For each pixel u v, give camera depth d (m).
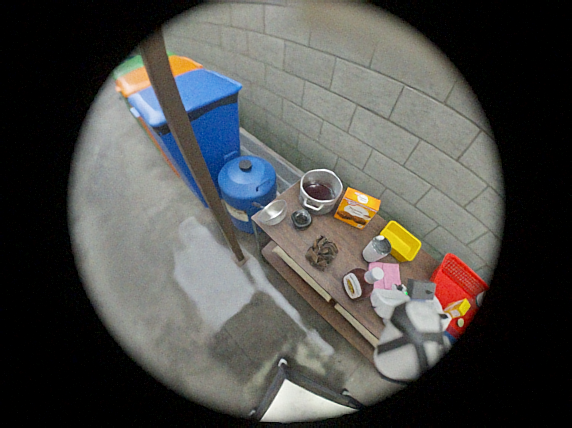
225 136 1.318
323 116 1.426
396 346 0.306
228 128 1.289
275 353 1.146
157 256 1.455
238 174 1.199
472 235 1.069
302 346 1.176
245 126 2.343
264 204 1.288
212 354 1.117
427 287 0.444
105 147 2.166
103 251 1.432
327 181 1.027
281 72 1.446
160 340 1.128
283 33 1.209
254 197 1.184
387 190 1.398
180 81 1.131
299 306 1.318
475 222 1.014
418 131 1.001
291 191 1.056
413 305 0.327
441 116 0.868
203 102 1.011
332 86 1.220
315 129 1.562
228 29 1.525
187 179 1.332
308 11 0.094
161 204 1.731
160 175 1.930
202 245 1.534
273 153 2.189
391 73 0.921
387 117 1.086
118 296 1.252
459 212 1.069
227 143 1.377
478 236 1.038
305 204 0.882
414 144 1.061
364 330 1.006
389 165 1.267
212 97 1.034
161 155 2.099
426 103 0.886
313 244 0.862
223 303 1.302
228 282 1.385
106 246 1.460
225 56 1.793
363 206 0.815
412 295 0.445
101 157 2.062
